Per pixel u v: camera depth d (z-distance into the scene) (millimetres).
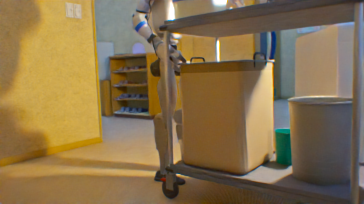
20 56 2359
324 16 1232
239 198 1549
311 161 1240
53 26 2557
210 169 1483
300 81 2476
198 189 1688
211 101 1435
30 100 2431
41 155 2511
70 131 2715
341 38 1784
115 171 2059
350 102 1185
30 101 2432
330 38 1882
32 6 2416
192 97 1500
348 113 1195
